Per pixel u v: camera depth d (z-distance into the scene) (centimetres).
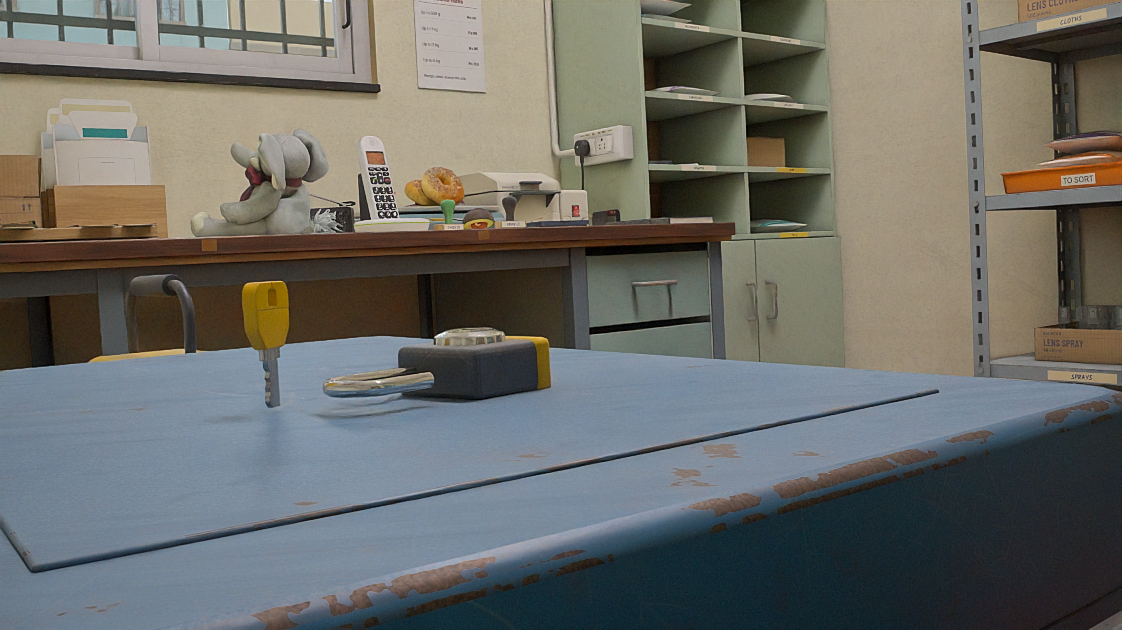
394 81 260.5
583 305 210.7
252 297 35.6
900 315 299.2
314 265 175.3
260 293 36.0
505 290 233.4
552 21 290.6
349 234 175.7
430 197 234.9
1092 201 207.2
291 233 185.2
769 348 290.2
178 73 225.8
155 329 225.3
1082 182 212.8
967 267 280.6
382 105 258.5
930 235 289.2
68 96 213.5
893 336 301.6
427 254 188.8
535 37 287.0
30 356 209.8
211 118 232.2
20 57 210.3
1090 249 252.6
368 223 191.5
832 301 307.1
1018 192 225.0
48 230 154.7
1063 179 216.0
